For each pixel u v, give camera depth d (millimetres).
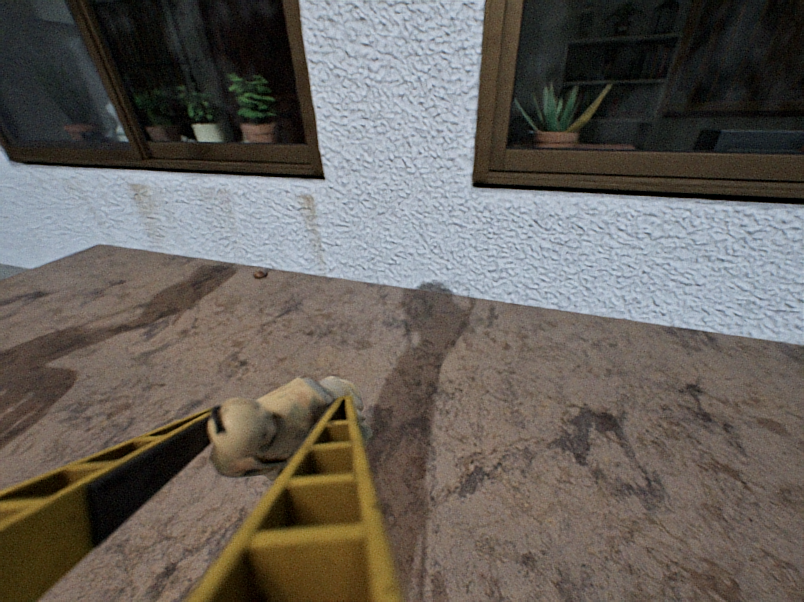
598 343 630
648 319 953
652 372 564
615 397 523
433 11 743
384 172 968
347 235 1118
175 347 656
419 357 612
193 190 1223
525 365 587
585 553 352
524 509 390
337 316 728
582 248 908
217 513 396
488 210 931
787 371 558
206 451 465
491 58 762
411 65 810
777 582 328
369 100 880
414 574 341
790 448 444
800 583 327
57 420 516
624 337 642
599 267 920
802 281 794
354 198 1039
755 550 350
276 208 1149
